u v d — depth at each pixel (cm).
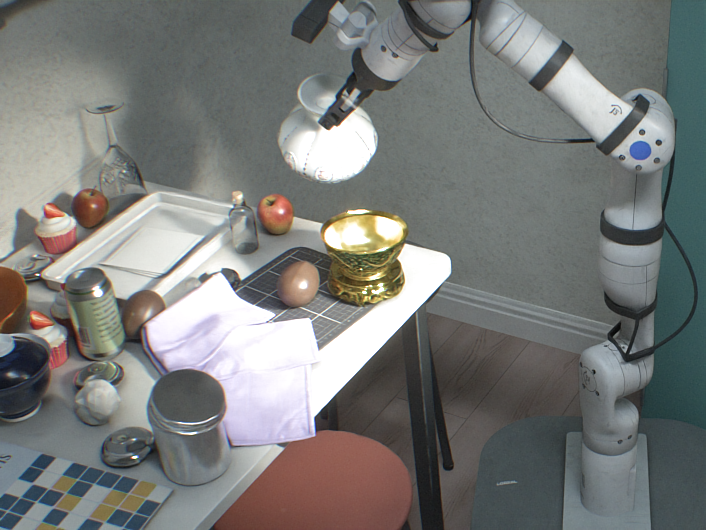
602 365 162.0
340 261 148.1
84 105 169.8
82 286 132.3
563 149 240.1
